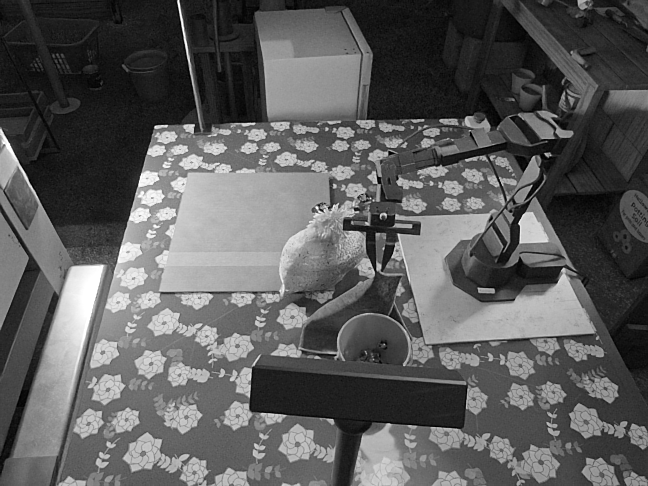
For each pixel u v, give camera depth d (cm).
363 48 202.9
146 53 323.2
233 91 284.0
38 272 133.2
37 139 248.2
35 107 244.3
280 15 223.4
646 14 222.3
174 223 136.9
